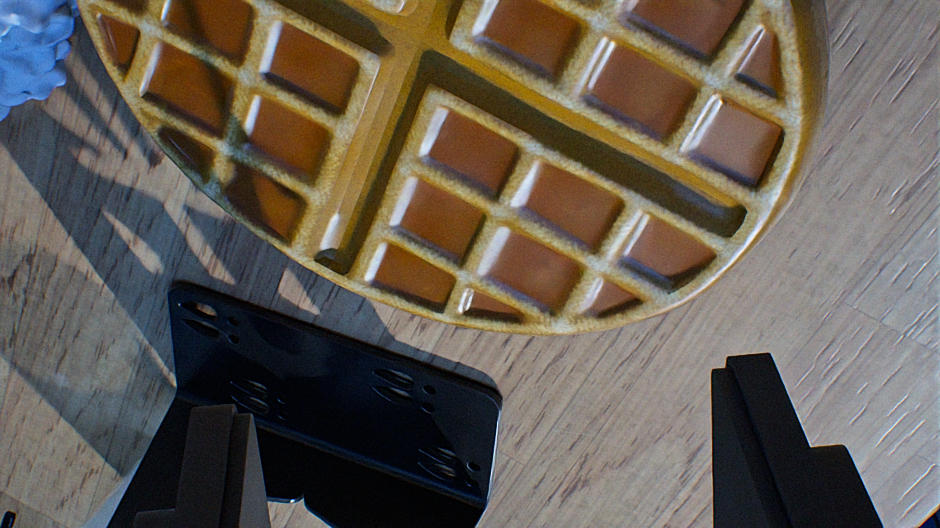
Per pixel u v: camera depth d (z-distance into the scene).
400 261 0.428
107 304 0.554
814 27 0.339
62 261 0.547
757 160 0.363
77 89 0.487
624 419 0.497
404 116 0.396
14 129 0.511
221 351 0.541
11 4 0.434
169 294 0.531
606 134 0.376
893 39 0.375
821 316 0.440
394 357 0.514
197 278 0.527
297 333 0.520
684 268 0.393
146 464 0.547
